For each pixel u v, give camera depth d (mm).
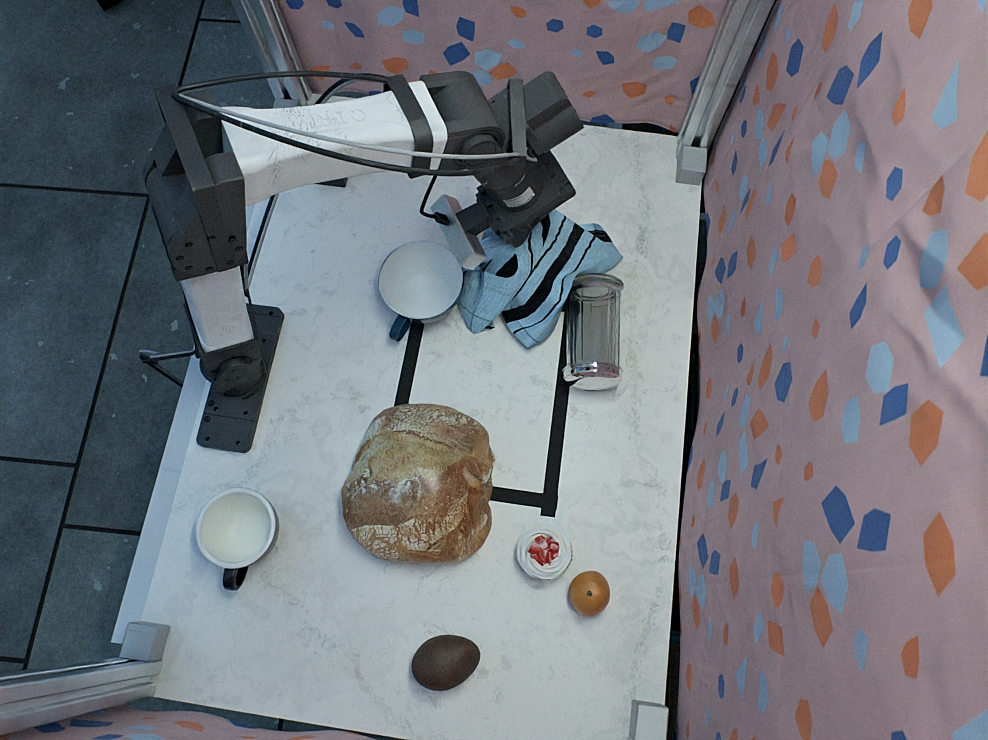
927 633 361
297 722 1608
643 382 969
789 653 534
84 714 772
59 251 1963
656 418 954
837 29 617
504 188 767
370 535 848
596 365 898
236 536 905
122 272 1943
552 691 856
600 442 945
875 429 440
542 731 843
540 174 808
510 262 929
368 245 1033
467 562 901
